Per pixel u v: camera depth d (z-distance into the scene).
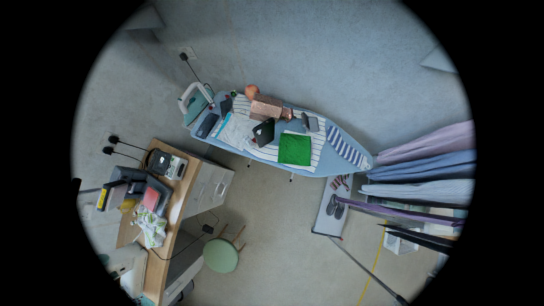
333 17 0.194
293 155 0.449
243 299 0.806
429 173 0.243
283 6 0.203
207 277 0.879
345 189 1.129
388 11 0.114
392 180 0.458
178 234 0.928
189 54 0.437
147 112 0.481
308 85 0.493
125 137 0.390
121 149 0.380
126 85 0.308
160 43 0.358
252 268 0.955
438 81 0.168
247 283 0.887
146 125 0.502
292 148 0.455
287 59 0.393
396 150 0.390
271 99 0.391
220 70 0.541
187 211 0.546
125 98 0.328
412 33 0.122
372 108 0.447
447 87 0.157
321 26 0.232
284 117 0.444
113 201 0.218
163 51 0.401
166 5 0.180
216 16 0.252
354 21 0.180
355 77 0.352
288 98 0.633
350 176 1.175
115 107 0.295
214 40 0.357
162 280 0.309
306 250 1.029
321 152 0.465
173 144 0.770
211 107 0.515
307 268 0.955
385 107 0.400
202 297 0.769
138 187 0.401
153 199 0.376
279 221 1.138
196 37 0.342
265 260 0.992
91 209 0.214
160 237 0.372
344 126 0.677
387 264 0.882
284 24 0.259
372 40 0.204
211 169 0.717
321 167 0.445
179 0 0.175
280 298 0.822
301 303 0.791
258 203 1.197
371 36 0.195
